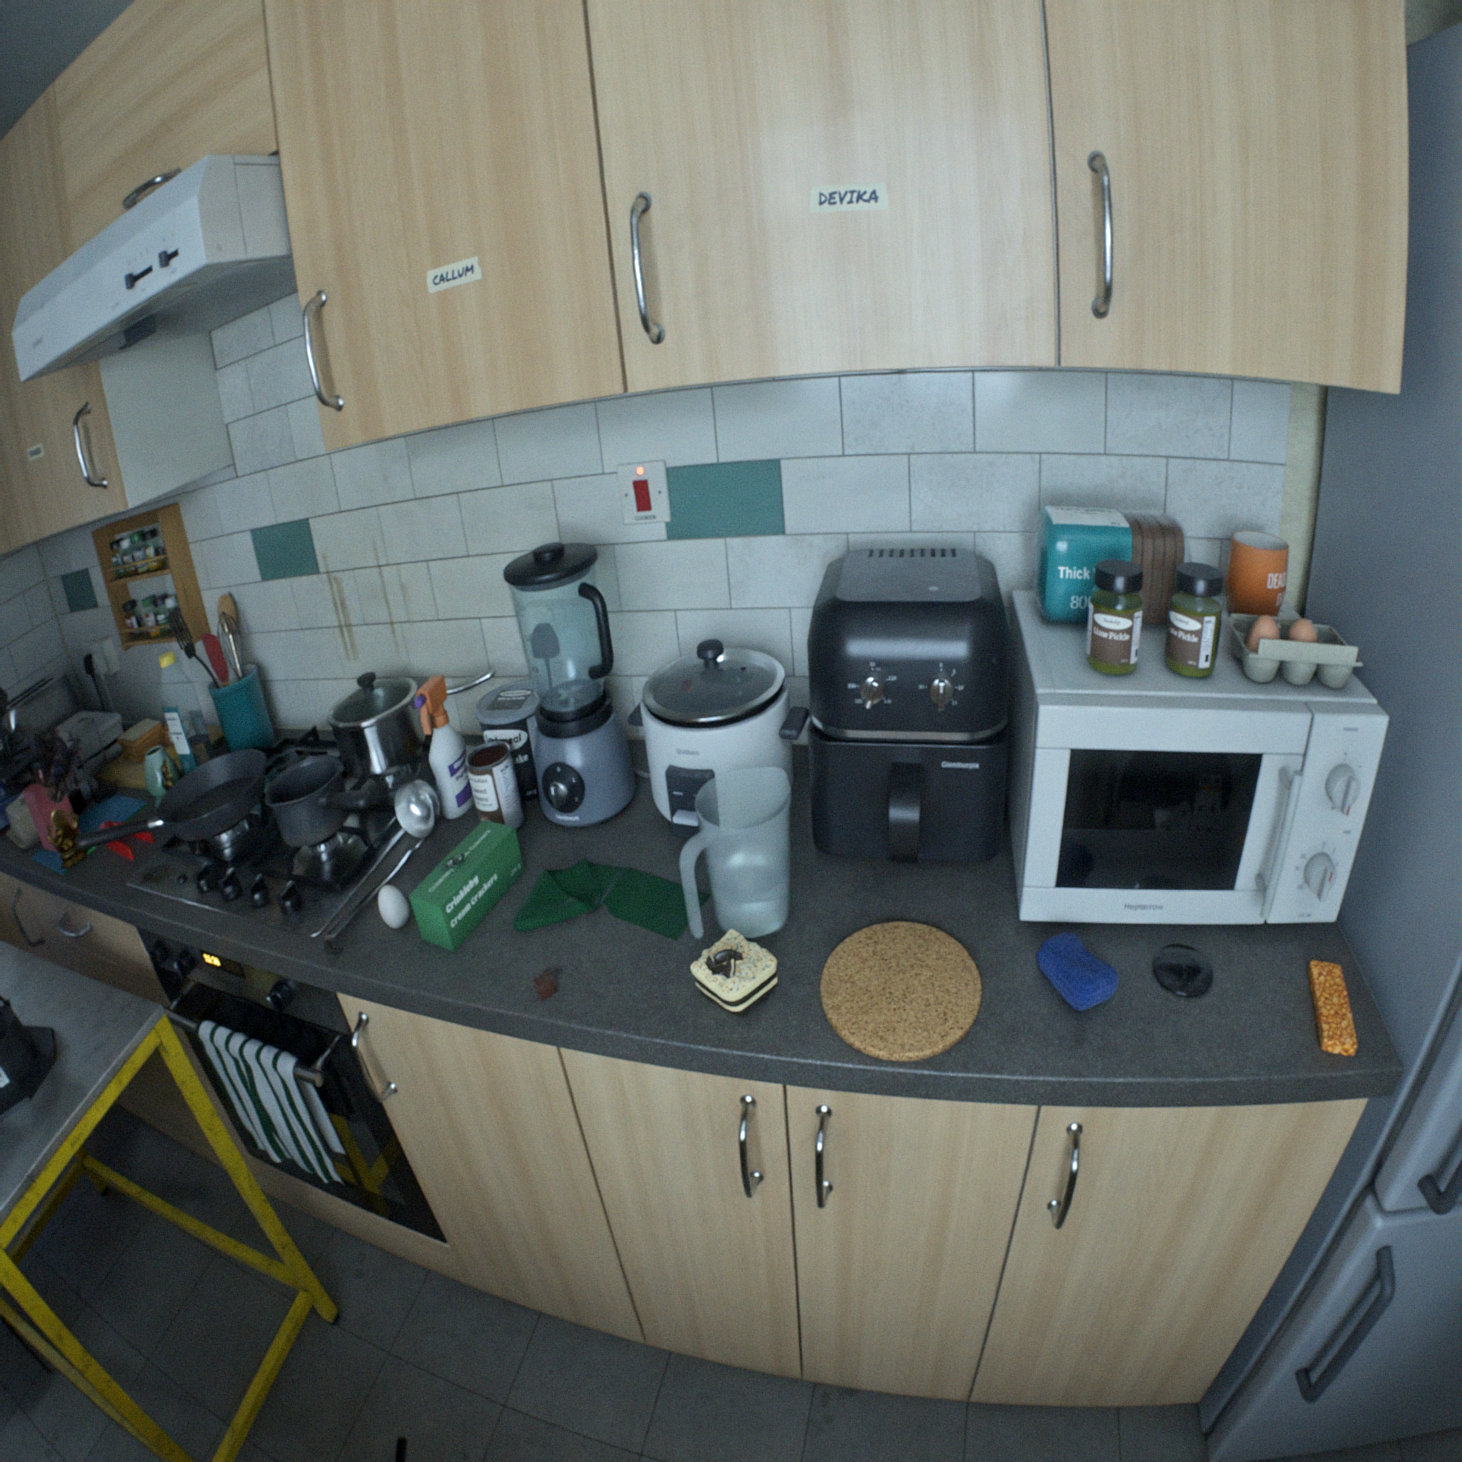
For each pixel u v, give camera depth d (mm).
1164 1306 858
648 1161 980
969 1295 935
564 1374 1321
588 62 720
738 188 741
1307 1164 703
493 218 816
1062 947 800
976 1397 1055
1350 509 800
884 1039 774
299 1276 1310
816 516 1167
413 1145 1158
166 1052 1062
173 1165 1731
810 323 779
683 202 761
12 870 1303
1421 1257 632
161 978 1251
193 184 728
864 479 1124
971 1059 746
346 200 846
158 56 808
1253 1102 653
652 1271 1106
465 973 945
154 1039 1036
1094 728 763
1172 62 566
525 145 772
